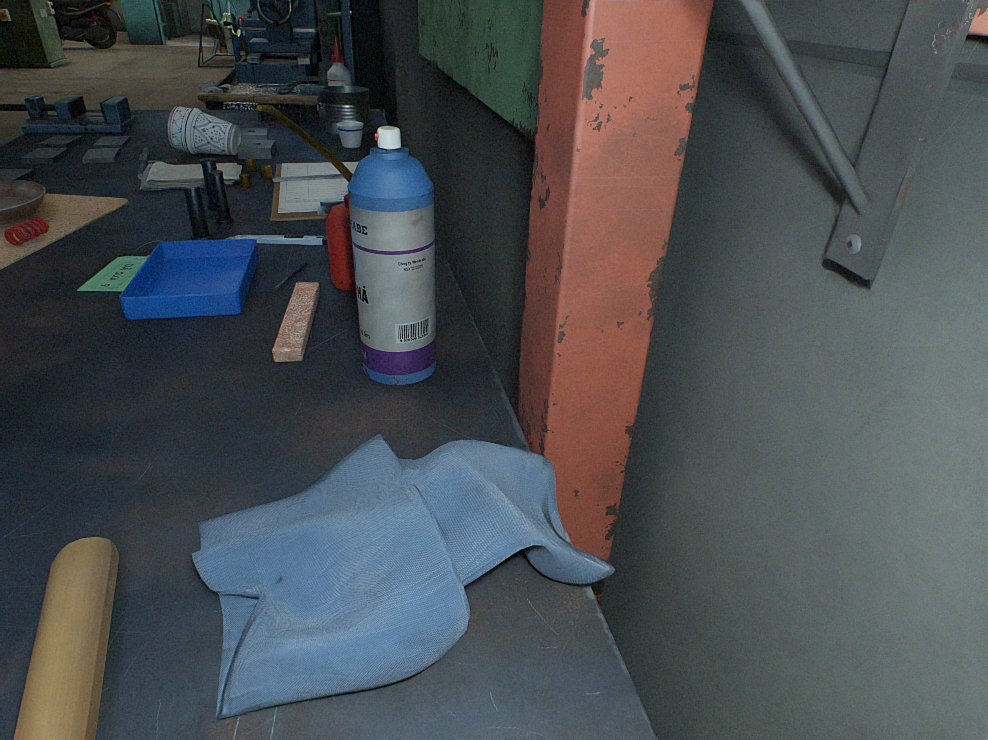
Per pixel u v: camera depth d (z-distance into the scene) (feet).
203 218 2.631
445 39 3.348
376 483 1.276
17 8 25.908
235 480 1.416
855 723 1.010
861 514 0.959
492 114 3.000
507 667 1.053
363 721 0.967
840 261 0.849
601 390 1.447
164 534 1.272
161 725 0.949
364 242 1.568
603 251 1.264
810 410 1.048
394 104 7.888
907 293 0.846
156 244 2.620
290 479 1.426
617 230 1.247
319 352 1.916
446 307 2.218
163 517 1.311
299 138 4.458
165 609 1.122
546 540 1.059
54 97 21.083
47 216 2.834
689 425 1.442
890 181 0.760
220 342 1.944
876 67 0.876
